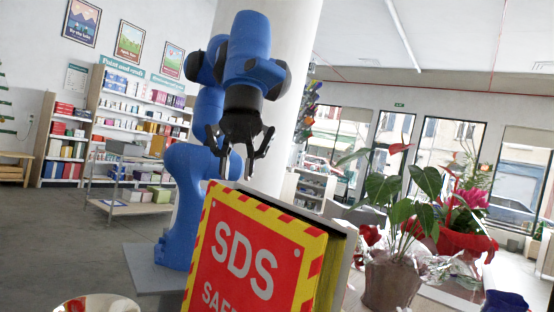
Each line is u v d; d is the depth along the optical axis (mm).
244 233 404
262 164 2430
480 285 1265
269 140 556
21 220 3262
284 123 2514
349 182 10728
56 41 4701
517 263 6590
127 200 4252
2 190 4090
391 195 953
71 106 4721
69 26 4794
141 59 5876
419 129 9468
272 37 2343
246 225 403
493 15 5031
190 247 950
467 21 5377
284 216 352
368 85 10421
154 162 3986
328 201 4804
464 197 2379
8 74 4311
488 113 8585
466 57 6855
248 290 381
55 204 3995
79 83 5062
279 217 358
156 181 6248
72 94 5022
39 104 4678
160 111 6388
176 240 950
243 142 573
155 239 3547
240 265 400
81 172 5080
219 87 1060
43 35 4553
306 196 7419
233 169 985
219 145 992
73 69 4950
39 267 2439
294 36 2425
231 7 2387
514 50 6060
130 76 5742
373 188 767
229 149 576
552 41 5436
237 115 576
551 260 5556
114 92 5198
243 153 2360
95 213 3985
